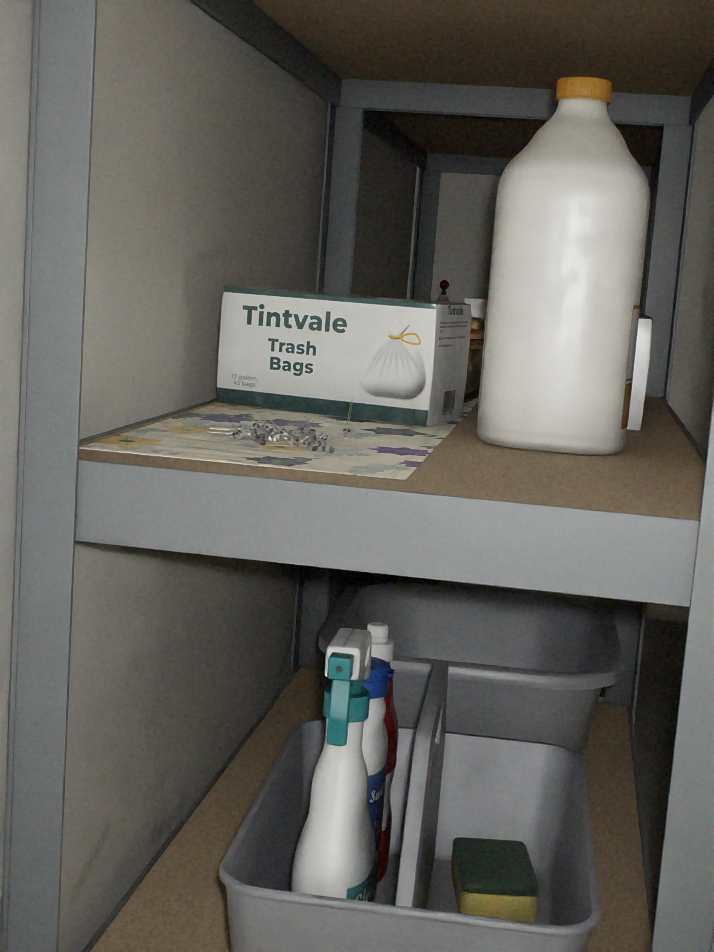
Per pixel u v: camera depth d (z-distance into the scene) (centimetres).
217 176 125.4
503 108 165.1
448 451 99.8
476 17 122.5
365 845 95.5
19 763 85.2
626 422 105.2
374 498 79.5
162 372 114.4
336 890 93.0
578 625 161.8
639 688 221.9
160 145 108.1
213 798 133.3
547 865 120.4
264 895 88.7
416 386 113.3
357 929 88.9
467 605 165.8
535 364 102.0
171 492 81.5
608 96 105.5
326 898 88.5
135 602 113.1
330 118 166.3
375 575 236.8
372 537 79.8
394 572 79.9
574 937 87.5
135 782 118.0
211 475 81.0
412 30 131.3
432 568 79.5
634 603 171.2
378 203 221.8
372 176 213.2
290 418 113.1
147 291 108.4
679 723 77.9
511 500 79.4
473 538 78.8
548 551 78.2
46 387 81.5
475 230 265.4
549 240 100.6
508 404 103.1
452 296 267.9
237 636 151.2
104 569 104.5
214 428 102.6
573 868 104.4
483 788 122.1
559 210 100.1
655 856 156.2
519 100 164.7
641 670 232.6
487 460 96.4
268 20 129.4
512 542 78.5
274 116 145.1
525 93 164.5
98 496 82.3
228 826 127.0
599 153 101.0
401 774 122.9
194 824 126.9
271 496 80.5
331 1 120.0
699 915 79.3
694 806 78.4
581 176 99.8
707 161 256.4
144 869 116.6
